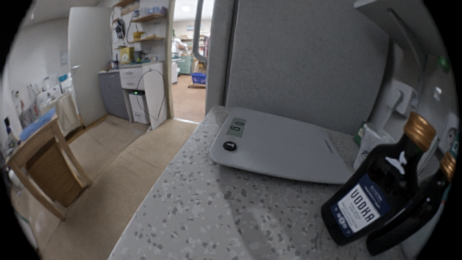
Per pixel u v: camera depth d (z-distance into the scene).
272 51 0.260
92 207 0.535
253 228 0.095
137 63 1.165
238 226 0.096
